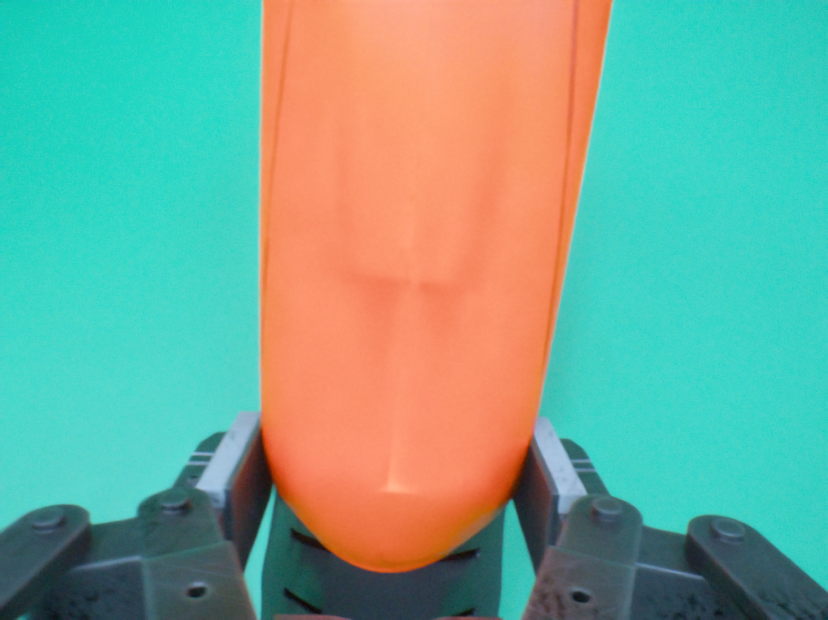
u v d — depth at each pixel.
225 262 0.276
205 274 0.273
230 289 0.271
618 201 0.297
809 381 0.262
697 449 0.248
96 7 0.339
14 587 0.087
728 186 0.303
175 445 0.242
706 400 0.257
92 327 0.261
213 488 0.116
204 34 0.333
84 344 0.258
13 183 0.290
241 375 0.255
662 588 0.104
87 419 0.245
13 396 0.248
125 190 0.290
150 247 0.278
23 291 0.267
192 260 0.276
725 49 0.342
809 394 0.259
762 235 0.291
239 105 0.314
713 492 0.241
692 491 0.241
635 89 0.327
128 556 0.103
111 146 0.301
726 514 0.238
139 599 0.105
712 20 0.351
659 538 0.112
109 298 0.267
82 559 0.101
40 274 0.271
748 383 0.261
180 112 0.311
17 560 0.093
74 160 0.296
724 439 0.250
